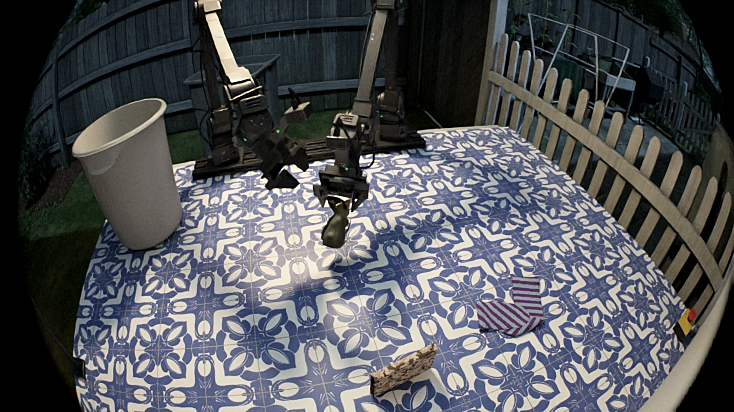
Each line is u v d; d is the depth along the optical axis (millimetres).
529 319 666
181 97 2928
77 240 1755
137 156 646
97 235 1831
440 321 682
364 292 741
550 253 845
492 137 1402
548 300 717
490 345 630
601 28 3602
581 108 1468
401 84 3506
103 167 564
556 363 579
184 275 740
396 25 962
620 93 4434
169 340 587
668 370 474
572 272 786
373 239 880
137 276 714
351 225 921
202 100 1810
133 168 648
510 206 1010
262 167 657
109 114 736
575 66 1669
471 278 779
